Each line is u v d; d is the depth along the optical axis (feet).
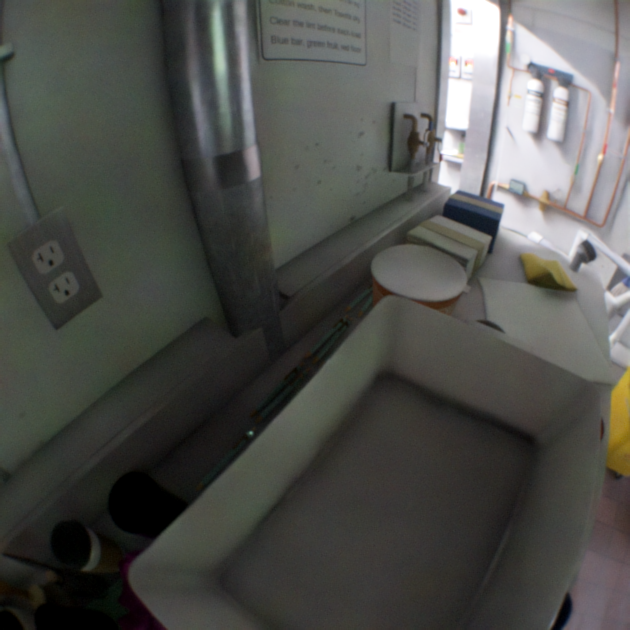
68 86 0.540
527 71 3.633
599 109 3.152
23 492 0.702
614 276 4.709
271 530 1.015
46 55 0.395
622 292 4.491
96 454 0.936
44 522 0.680
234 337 1.449
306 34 1.157
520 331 1.792
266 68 1.137
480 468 1.165
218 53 0.678
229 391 1.487
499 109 4.640
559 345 1.674
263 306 1.433
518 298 2.049
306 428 1.069
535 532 0.731
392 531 1.000
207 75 0.715
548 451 1.036
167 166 1.042
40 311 0.806
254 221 1.158
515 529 0.880
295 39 1.133
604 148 3.398
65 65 0.480
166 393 1.199
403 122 2.261
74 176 0.740
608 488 2.981
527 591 0.515
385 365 1.547
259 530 1.010
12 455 0.754
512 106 4.414
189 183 0.999
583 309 1.952
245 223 1.133
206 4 0.536
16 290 0.691
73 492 0.819
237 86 0.796
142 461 1.132
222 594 0.777
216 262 1.231
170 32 0.591
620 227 4.129
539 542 0.664
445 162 6.597
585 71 2.862
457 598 0.738
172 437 1.254
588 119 3.453
